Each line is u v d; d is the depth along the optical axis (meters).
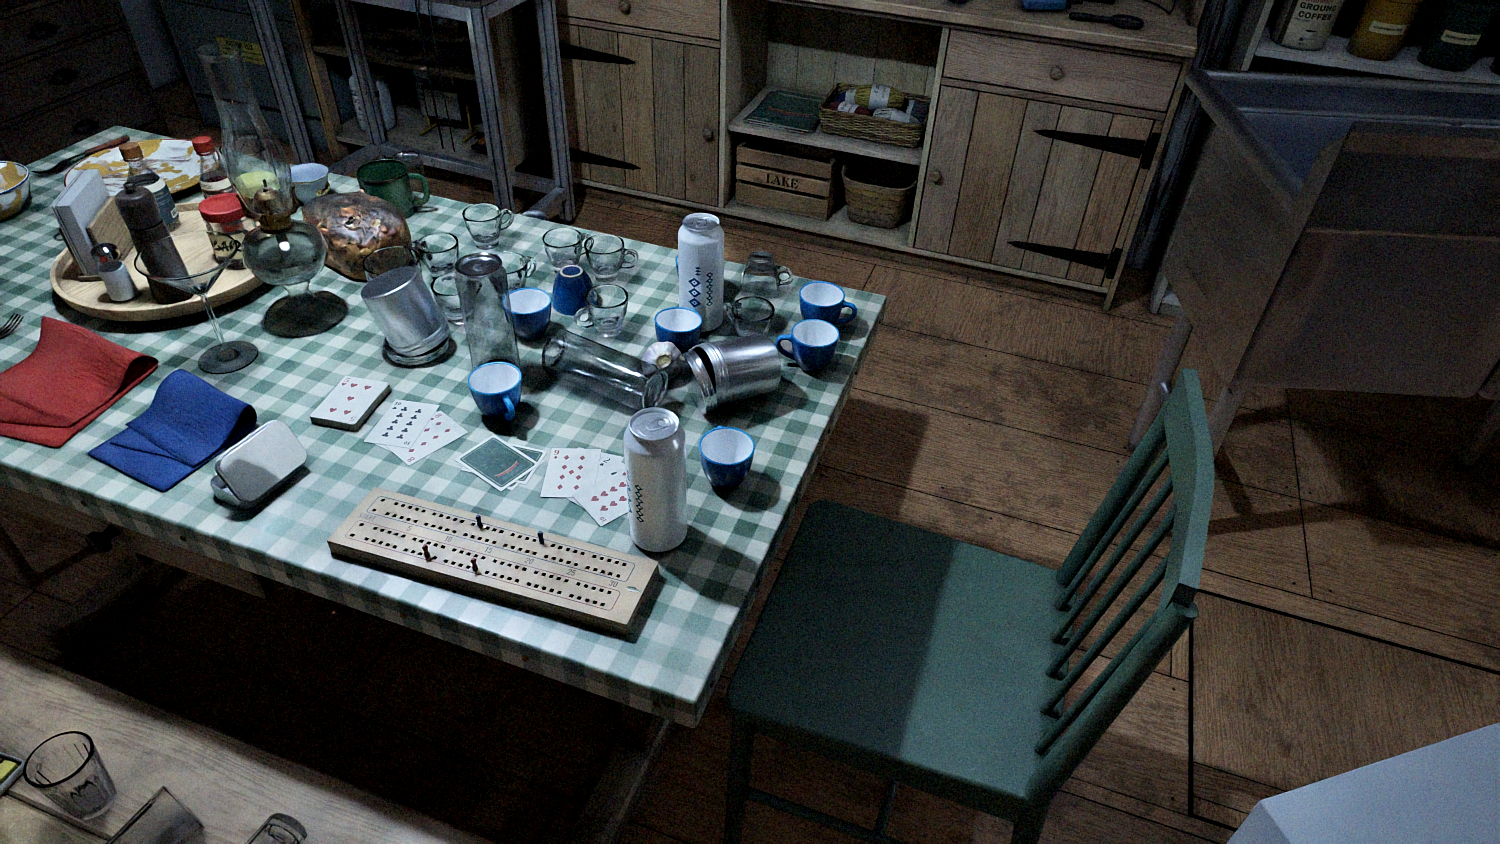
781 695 1.272
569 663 0.960
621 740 1.644
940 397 2.508
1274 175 1.502
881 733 1.233
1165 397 2.178
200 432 1.181
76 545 2.015
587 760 1.677
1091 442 2.389
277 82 2.814
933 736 1.233
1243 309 1.706
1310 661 1.897
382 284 1.279
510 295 1.363
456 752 1.680
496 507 1.117
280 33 3.253
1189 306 1.927
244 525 1.081
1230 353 1.744
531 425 1.232
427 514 1.077
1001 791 1.179
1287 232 1.574
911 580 1.434
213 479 1.111
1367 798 0.759
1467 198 1.419
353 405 1.230
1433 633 1.961
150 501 1.105
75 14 3.127
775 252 3.057
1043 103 2.552
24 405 1.219
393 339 1.293
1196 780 1.690
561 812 1.603
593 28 2.880
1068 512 2.195
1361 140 1.337
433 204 1.680
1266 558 2.106
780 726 1.243
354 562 1.045
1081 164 2.615
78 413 1.213
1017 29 2.443
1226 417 1.903
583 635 0.981
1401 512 2.234
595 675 0.956
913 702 1.271
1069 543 2.120
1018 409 2.480
